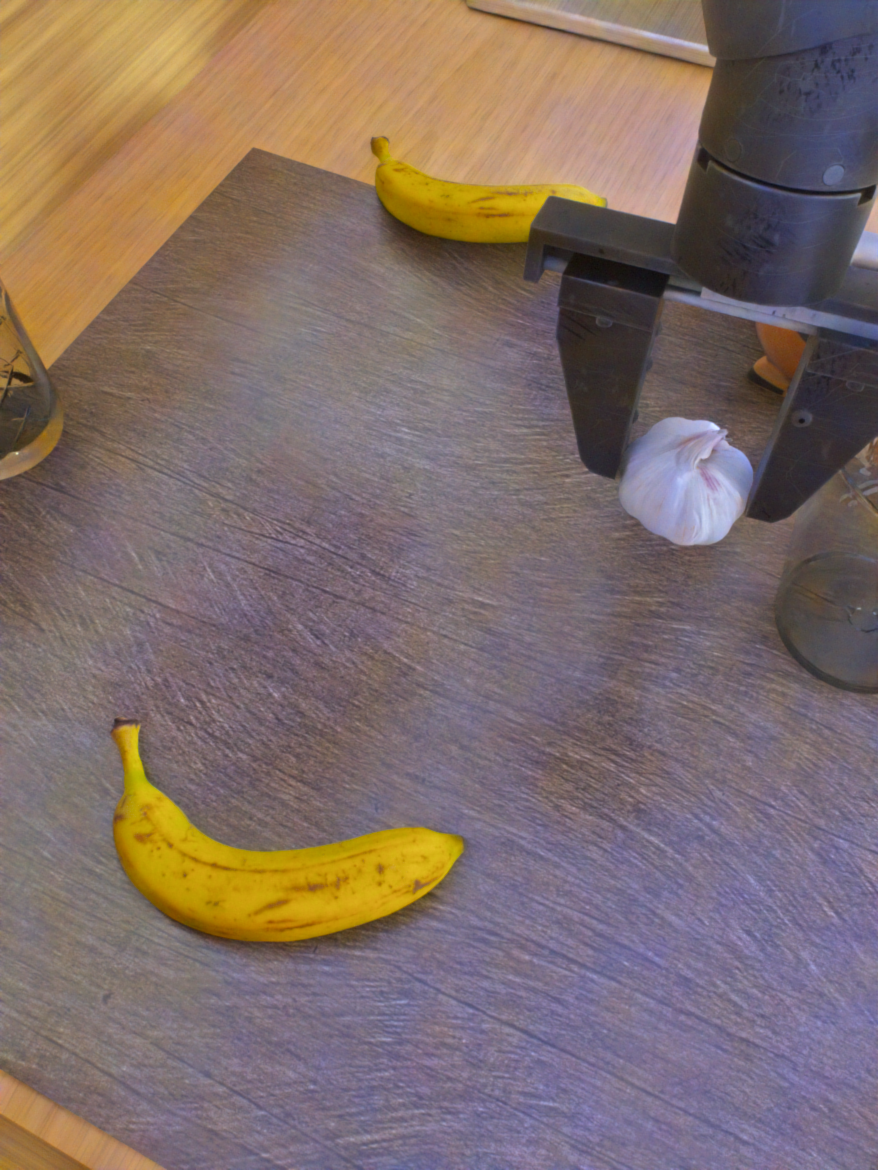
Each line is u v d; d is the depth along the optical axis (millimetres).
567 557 551
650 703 506
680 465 381
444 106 765
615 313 347
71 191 708
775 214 298
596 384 376
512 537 558
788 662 517
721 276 317
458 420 601
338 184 714
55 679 513
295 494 573
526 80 782
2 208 657
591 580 543
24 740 496
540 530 560
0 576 545
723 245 311
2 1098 417
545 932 448
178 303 652
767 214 298
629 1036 426
